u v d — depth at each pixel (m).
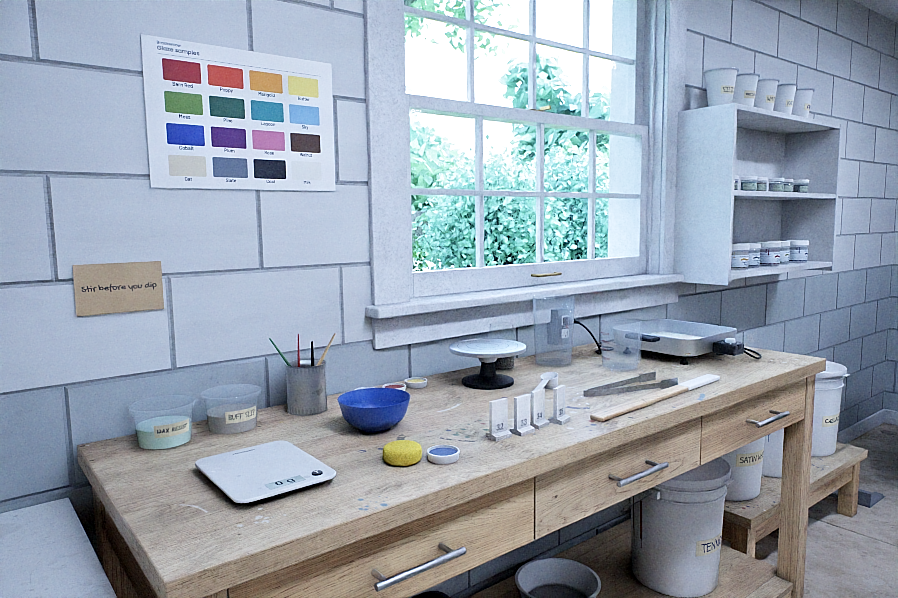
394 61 1.628
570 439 1.252
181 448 1.228
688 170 2.399
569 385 1.657
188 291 1.379
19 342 1.197
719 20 2.569
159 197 1.327
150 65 1.290
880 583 2.332
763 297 2.997
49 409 1.236
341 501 0.988
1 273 1.171
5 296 1.177
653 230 2.455
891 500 3.007
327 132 1.543
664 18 2.345
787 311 3.164
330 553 0.936
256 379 1.490
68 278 1.237
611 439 1.300
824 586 2.317
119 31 1.256
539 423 1.323
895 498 3.028
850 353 3.713
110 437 1.307
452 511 1.077
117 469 1.127
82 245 1.247
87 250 1.253
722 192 2.303
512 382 1.663
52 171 1.207
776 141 2.935
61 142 1.211
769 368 1.815
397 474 1.090
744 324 2.906
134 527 0.911
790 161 2.974
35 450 1.227
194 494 1.020
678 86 2.402
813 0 3.057
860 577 2.372
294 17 1.474
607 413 1.379
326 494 1.014
